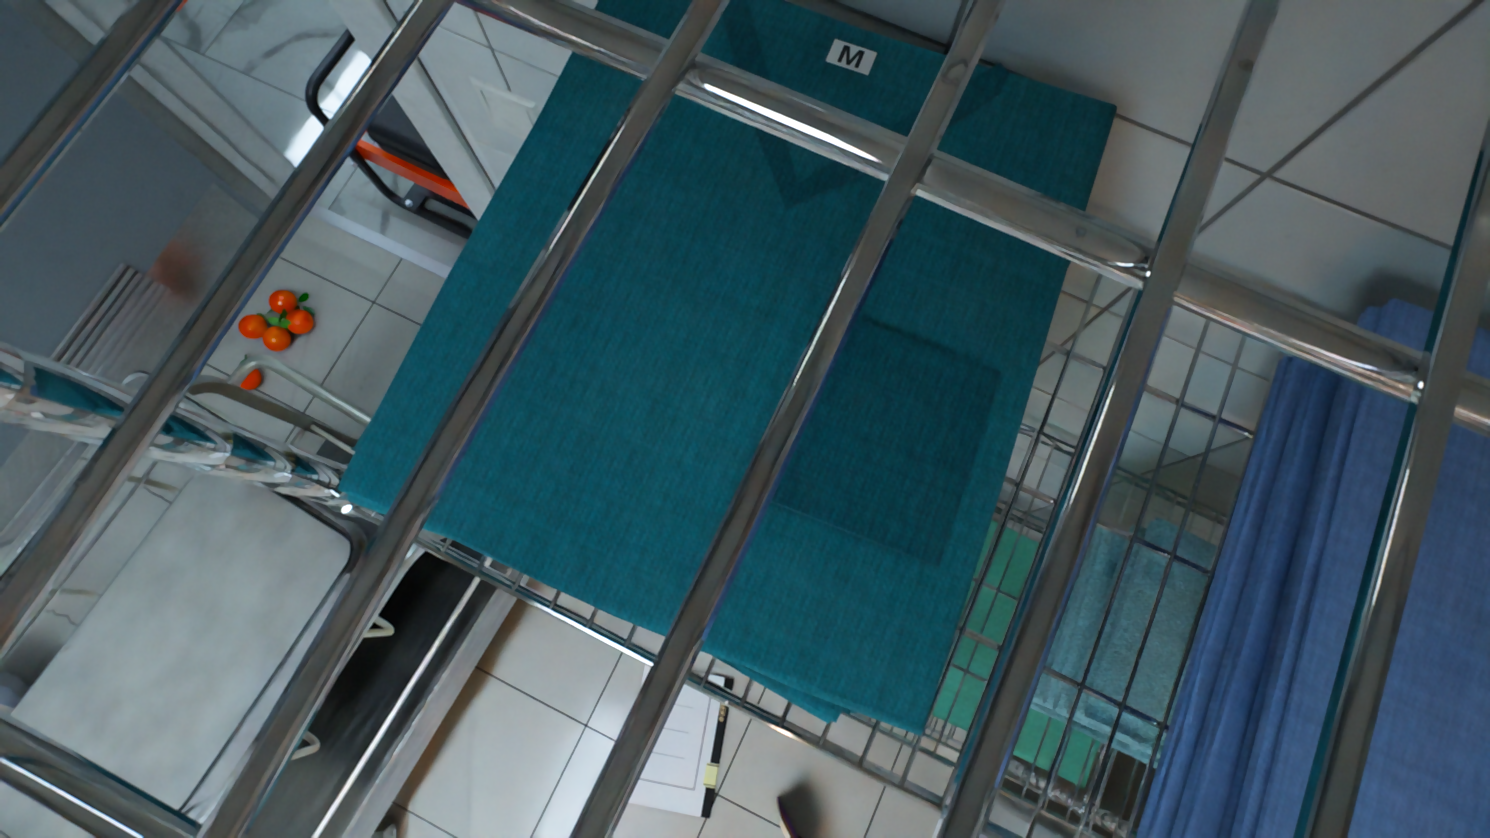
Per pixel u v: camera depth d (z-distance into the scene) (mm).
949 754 1651
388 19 707
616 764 55
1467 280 65
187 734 991
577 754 1648
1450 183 382
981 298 334
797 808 1623
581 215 66
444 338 327
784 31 369
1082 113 356
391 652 1357
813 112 73
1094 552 700
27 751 81
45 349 1534
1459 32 319
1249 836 332
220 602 1033
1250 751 365
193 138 1686
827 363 63
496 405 322
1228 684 389
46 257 1460
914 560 307
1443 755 333
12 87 1294
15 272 1422
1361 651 58
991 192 70
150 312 1715
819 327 64
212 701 1002
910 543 305
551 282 65
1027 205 70
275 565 1047
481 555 1400
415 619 1371
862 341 326
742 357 327
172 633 1023
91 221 1509
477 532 308
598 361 328
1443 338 64
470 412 62
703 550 306
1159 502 950
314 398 1845
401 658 1354
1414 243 425
